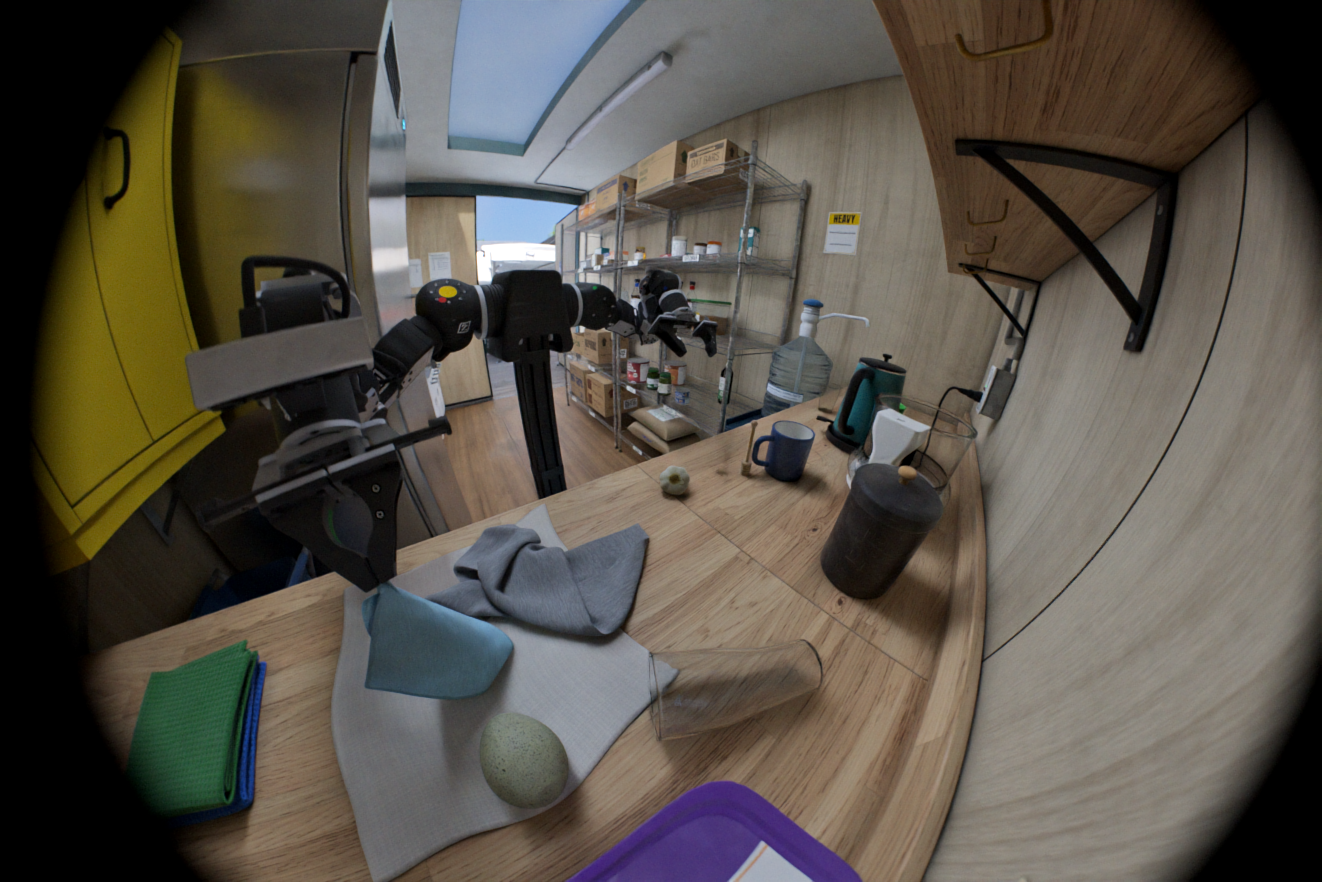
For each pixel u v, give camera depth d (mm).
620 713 182
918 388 1034
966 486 475
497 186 2081
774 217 1284
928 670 208
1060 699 63
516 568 278
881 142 796
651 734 171
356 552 105
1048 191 134
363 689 128
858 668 222
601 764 144
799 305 1346
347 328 88
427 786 90
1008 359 438
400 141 493
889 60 551
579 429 2547
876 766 138
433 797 85
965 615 212
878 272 1023
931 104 116
